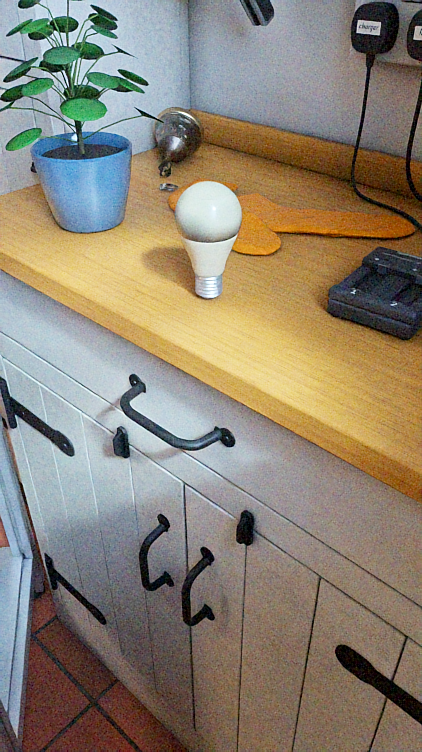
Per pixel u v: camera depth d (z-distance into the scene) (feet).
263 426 1.785
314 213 2.459
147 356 2.040
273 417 1.621
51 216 2.513
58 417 2.762
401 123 2.602
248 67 2.990
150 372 2.071
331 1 2.575
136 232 2.384
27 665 3.688
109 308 1.935
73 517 3.202
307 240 2.322
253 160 3.084
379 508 1.606
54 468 3.076
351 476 1.625
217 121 3.202
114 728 3.745
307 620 2.090
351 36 2.384
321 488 1.731
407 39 2.249
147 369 2.076
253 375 1.640
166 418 2.133
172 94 3.212
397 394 1.573
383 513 1.604
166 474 2.311
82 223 2.328
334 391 1.584
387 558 1.672
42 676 4.000
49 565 3.790
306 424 1.545
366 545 1.708
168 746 3.662
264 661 2.444
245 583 2.272
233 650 2.595
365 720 2.121
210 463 2.068
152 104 3.142
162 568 2.719
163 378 2.033
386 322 1.763
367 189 2.754
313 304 1.939
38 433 3.013
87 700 3.877
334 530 1.775
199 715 3.231
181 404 2.029
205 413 1.957
